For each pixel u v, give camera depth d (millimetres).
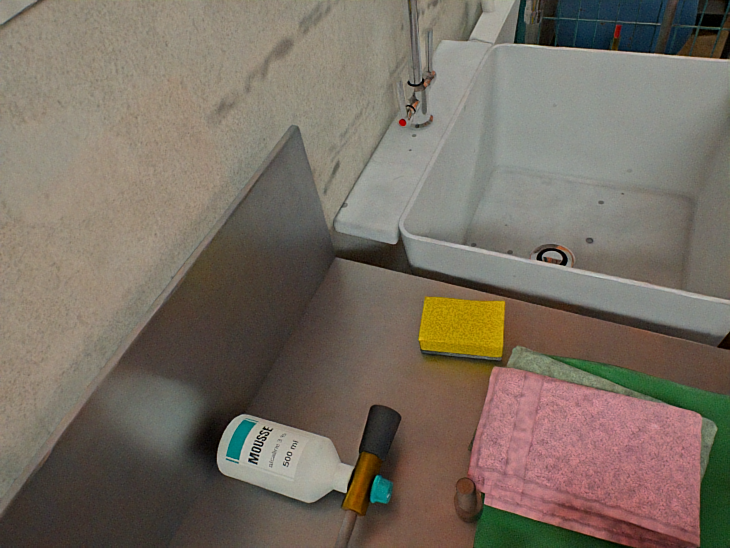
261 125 702
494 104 1272
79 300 509
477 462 641
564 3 2005
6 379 461
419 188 949
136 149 530
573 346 735
